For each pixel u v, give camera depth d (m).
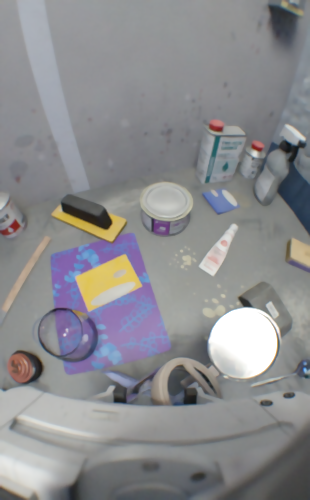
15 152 0.382
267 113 0.476
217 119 0.472
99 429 0.074
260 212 0.510
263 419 0.072
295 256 0.409
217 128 0.419
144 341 0.349
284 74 0.359
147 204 0.437
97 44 0.252
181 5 0.206
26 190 0.482
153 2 0.196
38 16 0.165
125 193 0.544
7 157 0.382
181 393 0.167
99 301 0.384
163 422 0.083
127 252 0.446
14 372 0.257
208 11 0.219
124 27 0.234
